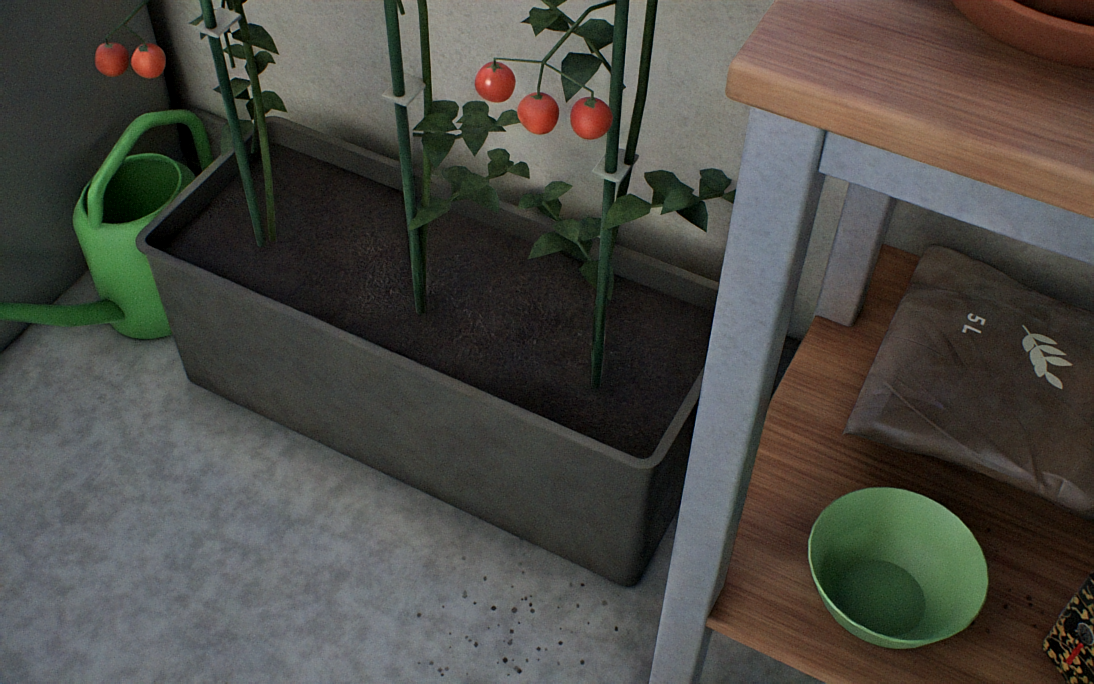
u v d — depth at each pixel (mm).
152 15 1468
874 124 514
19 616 1200
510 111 977
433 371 1113
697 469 766
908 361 952
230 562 1239
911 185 544
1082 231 518
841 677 862
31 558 1241
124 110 1439
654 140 1213
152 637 1186
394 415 1202
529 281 1225
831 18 549
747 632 884
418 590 1218
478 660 1171
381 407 1204
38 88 1304
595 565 1213
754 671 1164
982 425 912
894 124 509
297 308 1202
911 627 882
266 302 1167
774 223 593
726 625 888
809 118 528
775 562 920
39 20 1269
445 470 1229
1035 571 915
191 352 1326
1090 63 520
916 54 533
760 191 583
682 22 1099
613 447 1097
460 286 1221
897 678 861
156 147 1518
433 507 1280
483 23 1217
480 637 1186
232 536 1258
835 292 1048
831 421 1003
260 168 1331
